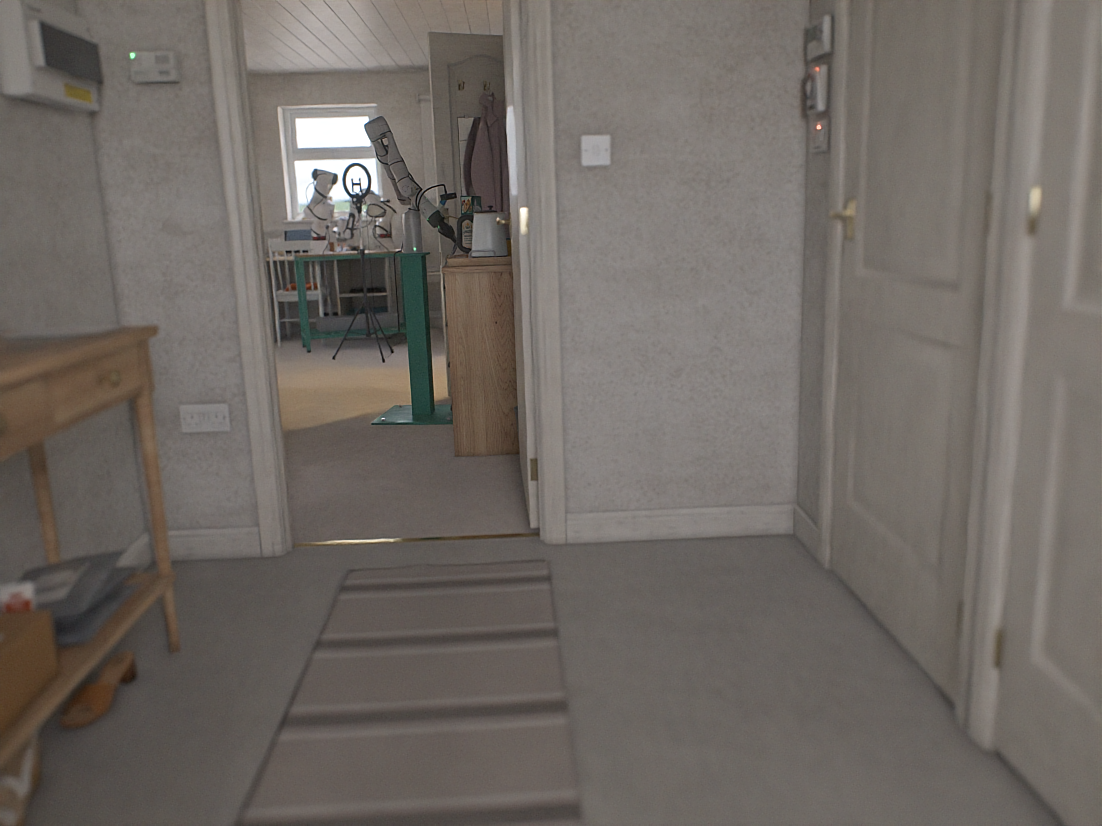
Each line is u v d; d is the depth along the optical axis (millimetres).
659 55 2591
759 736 1792
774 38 2594
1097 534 1380
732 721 1847
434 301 8568
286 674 2098
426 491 3473
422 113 8188
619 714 1886
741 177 2672
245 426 2770
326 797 1636
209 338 2709
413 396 4753
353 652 2182
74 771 1748
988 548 1673
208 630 2339
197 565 2790
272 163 8244
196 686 2056
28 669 1601
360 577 2637
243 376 2737
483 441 3955
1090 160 1372
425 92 8168
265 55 7215
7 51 2095
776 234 2712
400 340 7842
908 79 1971
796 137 2655
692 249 2711
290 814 1591
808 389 2729
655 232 2696
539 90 2583
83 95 2371
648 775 1679
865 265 2271
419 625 2317
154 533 2153
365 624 2331
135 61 2501
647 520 2871
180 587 2624
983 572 1692
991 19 1622
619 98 2611
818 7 2511
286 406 5170
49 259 2303
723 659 2103
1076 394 1429
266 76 8085
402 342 7711
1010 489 1615
